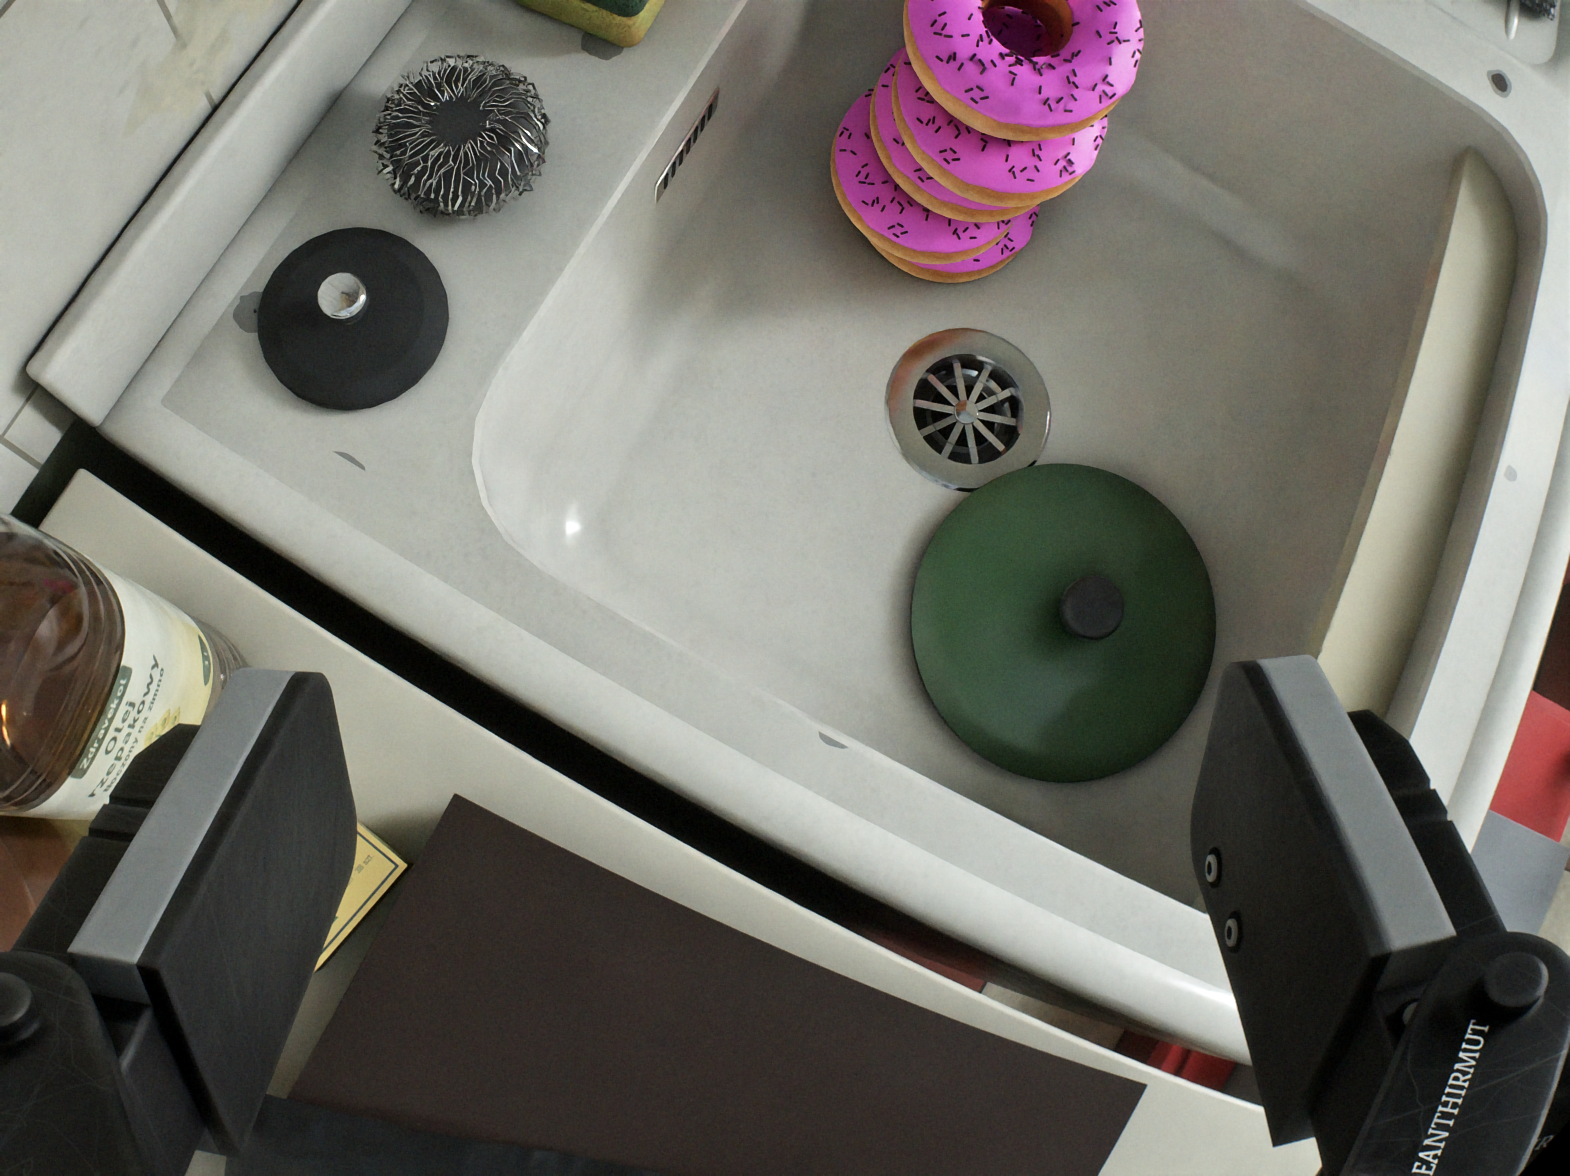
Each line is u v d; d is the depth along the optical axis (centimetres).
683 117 59.2
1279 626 62.8
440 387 52.6
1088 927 43.7
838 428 69.2
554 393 61.0
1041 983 51.4
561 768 127.0
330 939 42.6
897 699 63.5
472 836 43.7
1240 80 66.0
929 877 44.4
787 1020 41.0
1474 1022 5.3
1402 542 51.4
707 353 70.8
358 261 53.7
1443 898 7.0
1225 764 9.6
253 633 48.4
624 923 42.5
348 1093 40.1
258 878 9.0
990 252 69.5
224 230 53.3
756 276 72.4
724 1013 41.1
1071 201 73.9
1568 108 57.0
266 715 9.9
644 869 44.8
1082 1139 38.4
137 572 49.3
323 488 51.0
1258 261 72.1
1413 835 7.6
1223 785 9.6
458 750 46.6
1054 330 71.0
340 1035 40.9
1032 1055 40.0
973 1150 38.6
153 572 49.3
